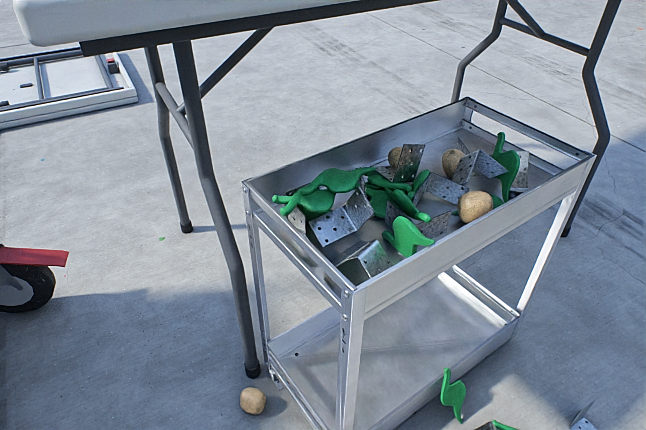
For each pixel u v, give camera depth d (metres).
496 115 0.809
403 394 0.869
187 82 0.623
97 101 1.783
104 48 0.455
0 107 1.690
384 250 0.619
